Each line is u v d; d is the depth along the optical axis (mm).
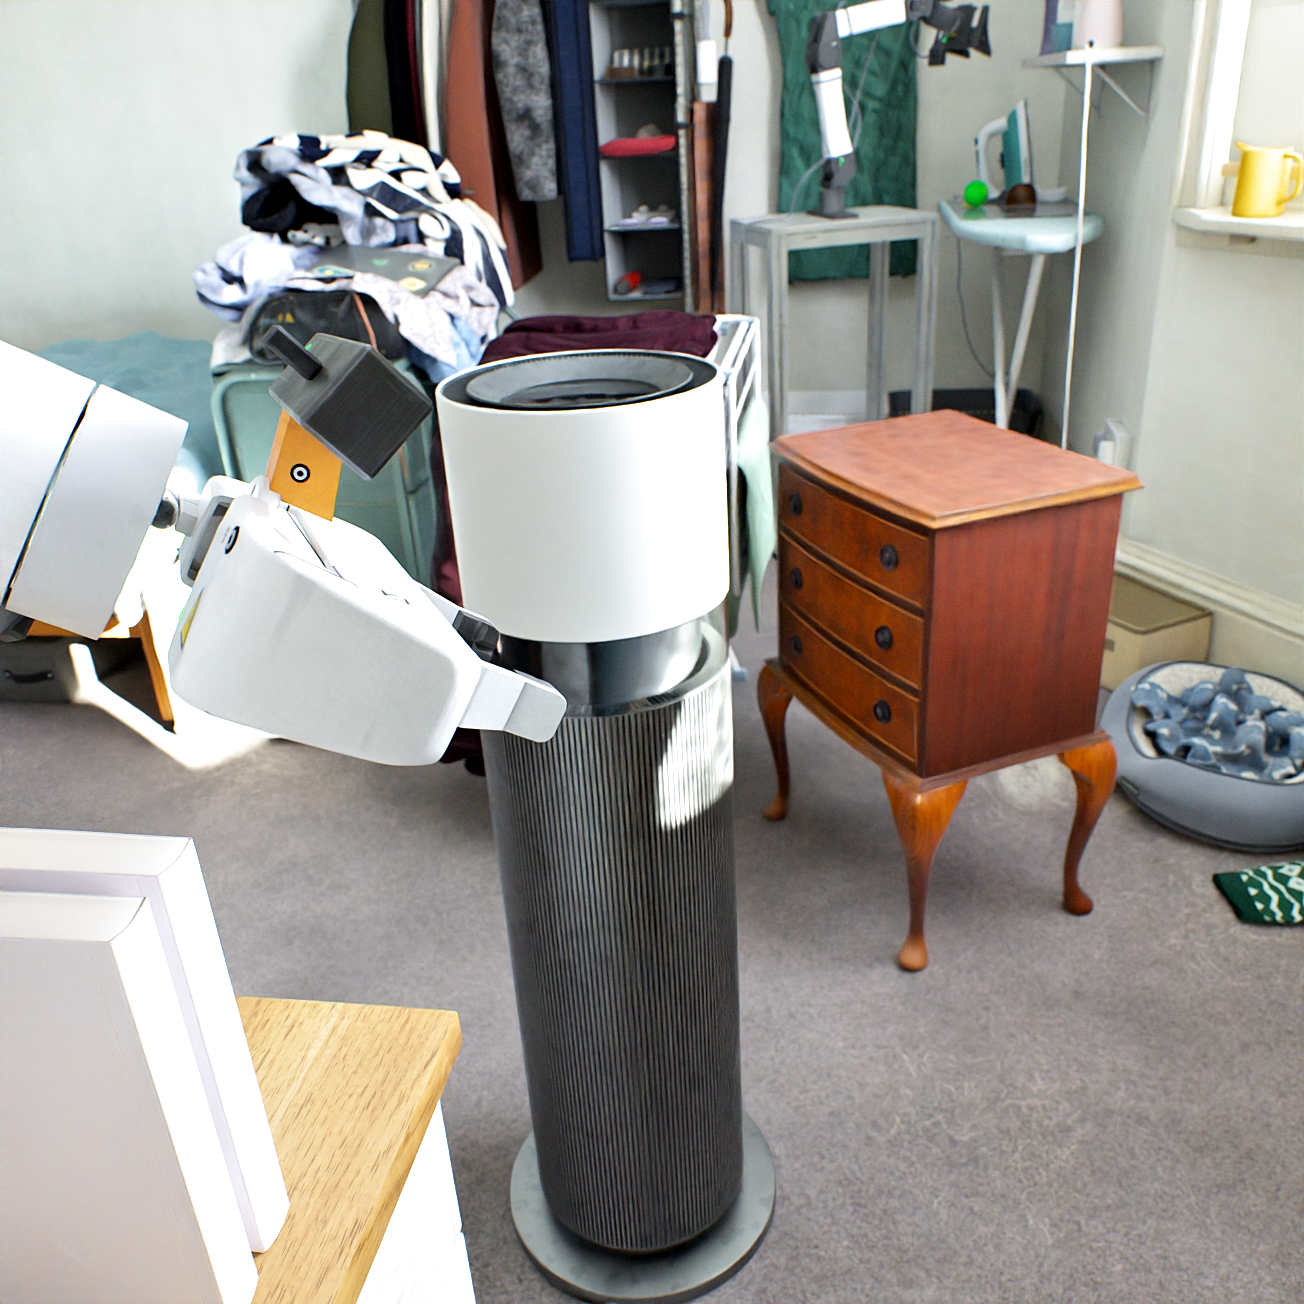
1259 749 1996
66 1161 421
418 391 337
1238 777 1899
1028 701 1622
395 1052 583
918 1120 1470
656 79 3358
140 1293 449
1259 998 1630
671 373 1018
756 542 1990
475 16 3151
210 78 3485
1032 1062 1547
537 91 3200
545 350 1995
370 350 329
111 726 2563
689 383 998
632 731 1003
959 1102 1493
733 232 3139
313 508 384
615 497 914
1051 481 1535
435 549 1912
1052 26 2713
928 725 1569
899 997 1670
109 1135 412
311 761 2375
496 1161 1448
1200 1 2152
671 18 3161
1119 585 2638
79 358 3585
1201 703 2146
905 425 1825
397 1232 560
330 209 2719
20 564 343
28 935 377
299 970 1794
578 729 999
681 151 3298
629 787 1025
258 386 2516
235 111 3515
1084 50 2462
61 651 2633
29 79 3565
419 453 2604
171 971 422
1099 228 2684
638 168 3635
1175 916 1797
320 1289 467
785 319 2978
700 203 3445
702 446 947
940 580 1483
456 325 2681
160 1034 398
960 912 1833
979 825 2044
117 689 2731
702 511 967
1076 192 3299
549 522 921
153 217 3691
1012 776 2182
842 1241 1322
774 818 2081
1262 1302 1230
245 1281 459
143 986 388
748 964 1751
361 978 1769
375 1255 502
